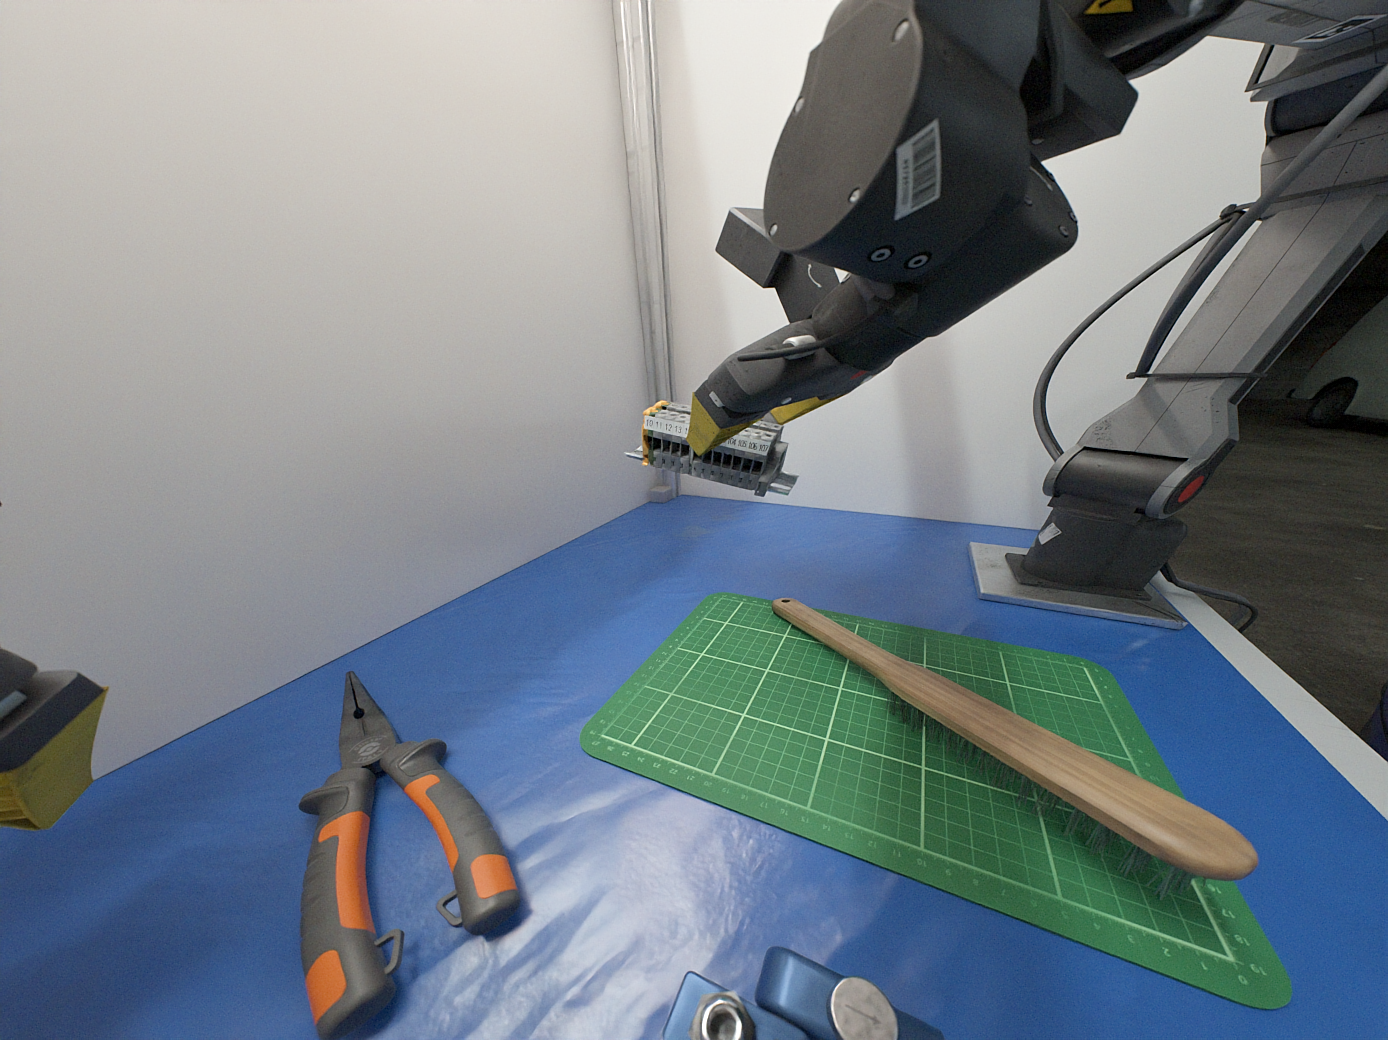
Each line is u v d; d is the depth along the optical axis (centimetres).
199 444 23.6
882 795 21.4
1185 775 22.4
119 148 19.1
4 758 10.6
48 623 20.7
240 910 17.6
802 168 13.0
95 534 21.3
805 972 14.0
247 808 21.8
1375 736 70.4
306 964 14.6
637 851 19.4
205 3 20.1
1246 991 14.6
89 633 21.9
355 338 28.7
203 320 22.6
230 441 24.7
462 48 29.8
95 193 18.9
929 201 12.1
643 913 17.2
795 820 20.4
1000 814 20.4
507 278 37.4
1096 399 44.9
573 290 44.3
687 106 43.7
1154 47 14.3
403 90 27.5
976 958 15.7
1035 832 19.6
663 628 35.9
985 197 12.5
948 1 10.1
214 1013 14.8
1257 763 22.9
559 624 36.8
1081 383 44.6
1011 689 28.1
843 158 11.8
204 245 22.0
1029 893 17.4
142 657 23.8
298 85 23.4
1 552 19.1
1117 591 37.5
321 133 24.7
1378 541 211.5
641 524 59.8
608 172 44.3
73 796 15.2
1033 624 35.4
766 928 16.7
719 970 15.5
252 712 27.9
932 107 10.4
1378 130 22.6
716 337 55.9
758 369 20.4
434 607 39.5
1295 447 425.3
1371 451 401.2
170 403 22.3
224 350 23.5
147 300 20.8
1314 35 18.4
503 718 27.0
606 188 44.6
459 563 40.6
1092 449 35.2
